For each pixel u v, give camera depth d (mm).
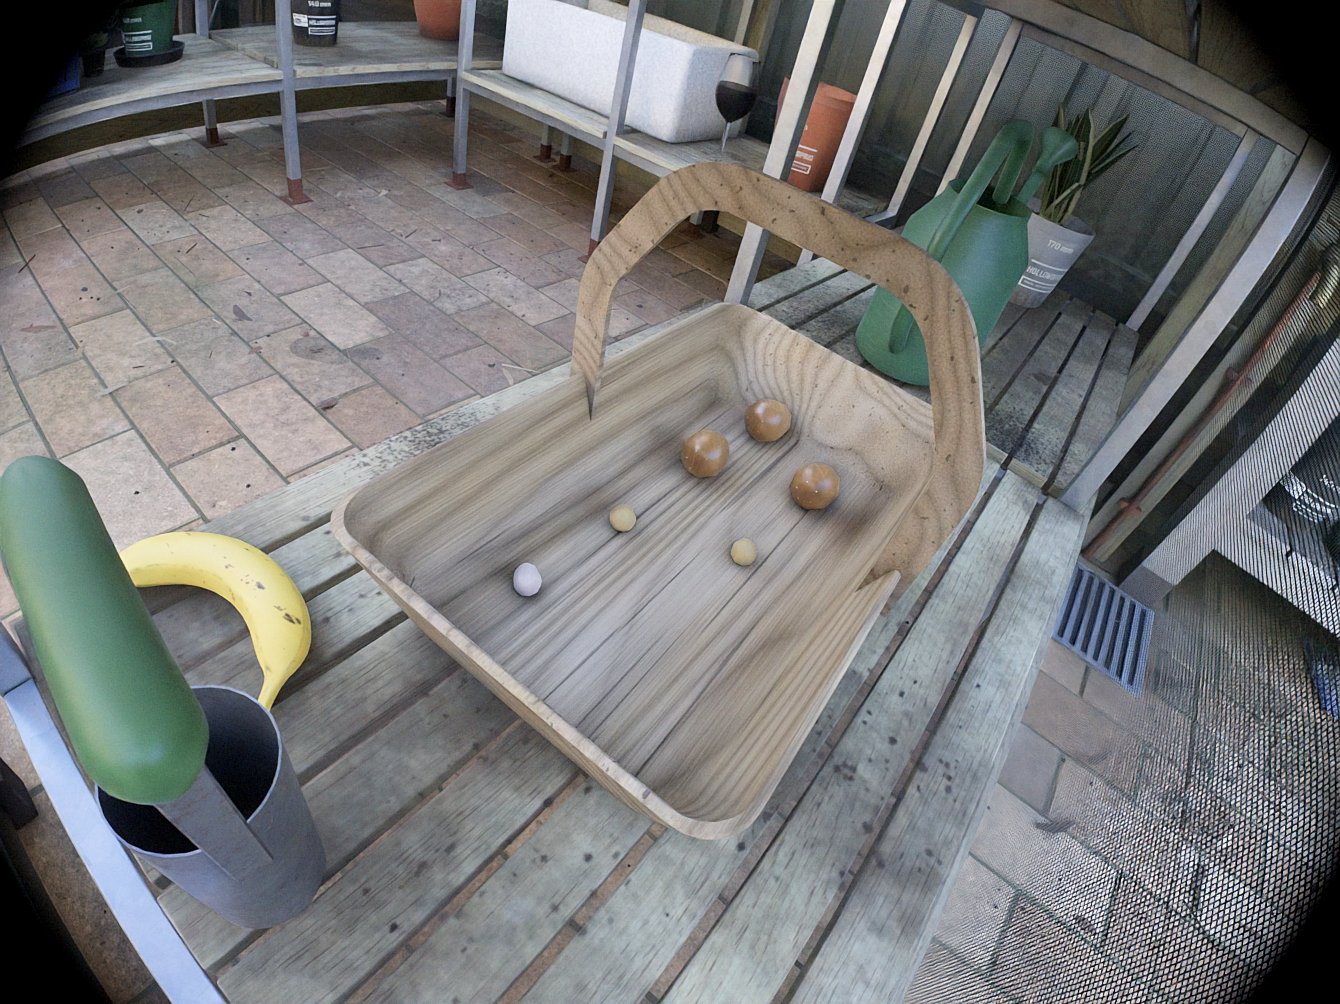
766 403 613
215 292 1150
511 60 1529
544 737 395
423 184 1698
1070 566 975
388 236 1442
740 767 338
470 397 1098
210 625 392
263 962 277
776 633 470
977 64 1316
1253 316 811
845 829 396
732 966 327
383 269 1337
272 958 280
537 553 472
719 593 484
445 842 339
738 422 650
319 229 1402
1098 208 1304
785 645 461
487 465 442
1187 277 1341
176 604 395
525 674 402
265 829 229
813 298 960
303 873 280
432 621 320
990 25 1347
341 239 1391
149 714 132
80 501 169
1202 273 1197
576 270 1519
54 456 805
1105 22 500
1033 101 1285
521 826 359
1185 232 1220
